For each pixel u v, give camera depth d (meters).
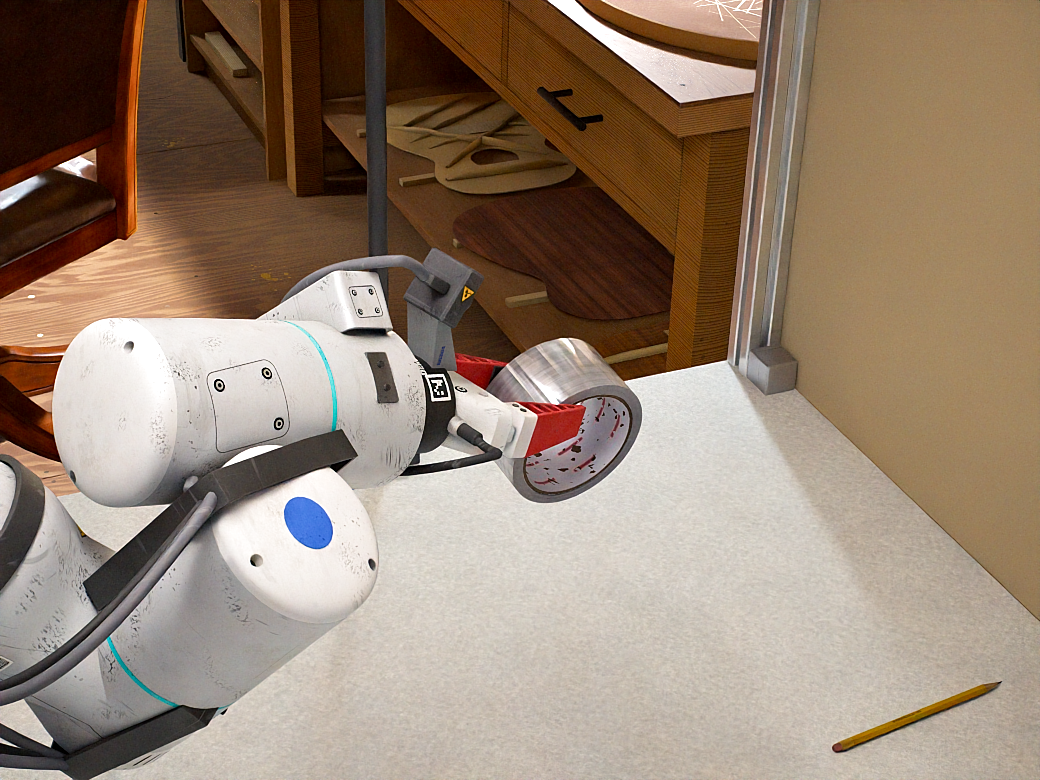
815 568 1.638
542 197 3.507
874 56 1.655
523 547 1.653
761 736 1.446
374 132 1.590
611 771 1.407
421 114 3.809
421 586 1.599
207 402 0.919
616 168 2.425
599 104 2.436
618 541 1.665
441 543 1.654
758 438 1.821
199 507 0.880
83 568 0.964
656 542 1.665
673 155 2.266
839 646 1.545
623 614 1.574
